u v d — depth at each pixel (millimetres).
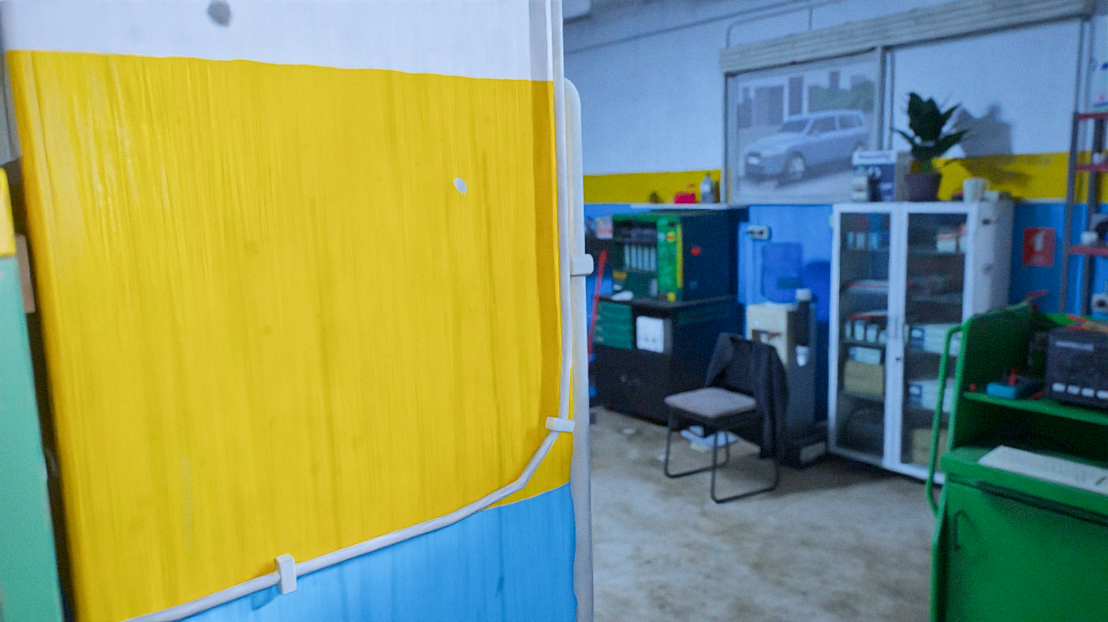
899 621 3322
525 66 502
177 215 392
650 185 6739
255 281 417
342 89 435
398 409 474
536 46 505
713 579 3700
